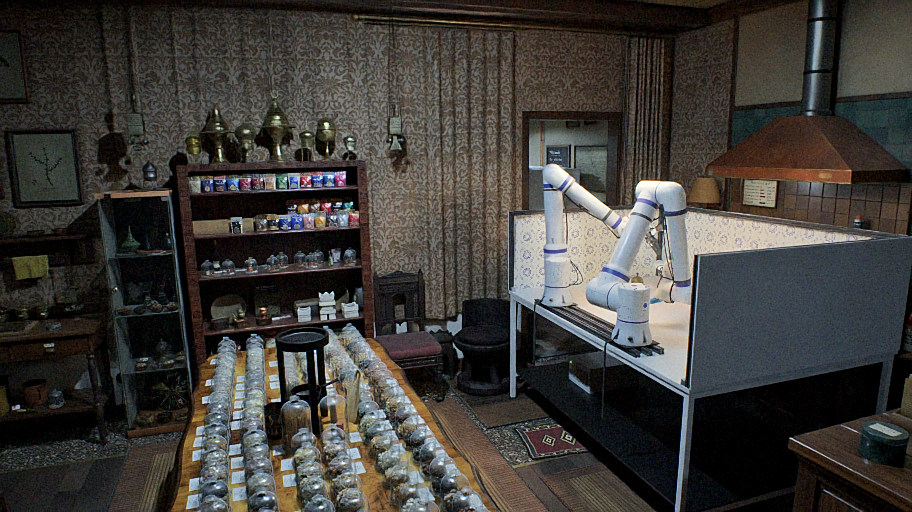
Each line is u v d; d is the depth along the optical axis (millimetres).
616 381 3891
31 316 3766
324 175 4011
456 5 3906
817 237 3180
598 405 3659
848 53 3562
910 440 1760
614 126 5064
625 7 4316
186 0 3746
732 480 2783
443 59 4362
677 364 2680
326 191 4279
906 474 1576
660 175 5110
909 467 1610
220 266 4125
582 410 3594
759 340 2466
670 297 3173
